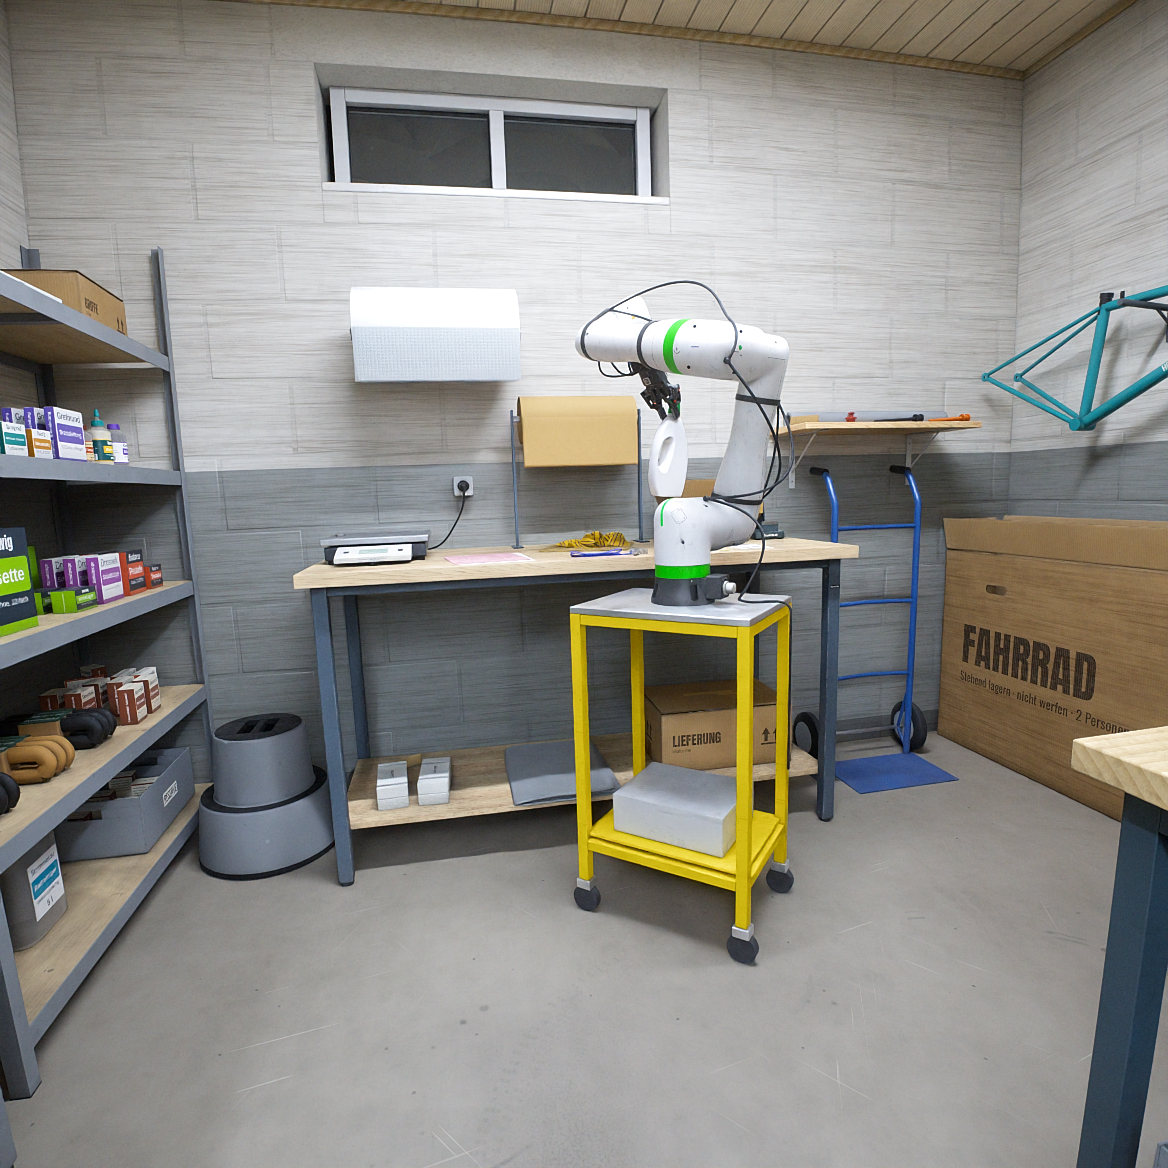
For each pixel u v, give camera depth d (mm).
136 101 2033
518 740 2562
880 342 2621
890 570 2769
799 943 1589
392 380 2143
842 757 2680
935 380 2692
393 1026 1375
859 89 2466
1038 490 2678
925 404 2696
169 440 2188
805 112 2439
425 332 2004
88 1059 1294
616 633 2578
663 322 1560
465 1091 1215
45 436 1502
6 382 1899
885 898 1749
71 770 1549
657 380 1907
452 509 2396
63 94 1992
